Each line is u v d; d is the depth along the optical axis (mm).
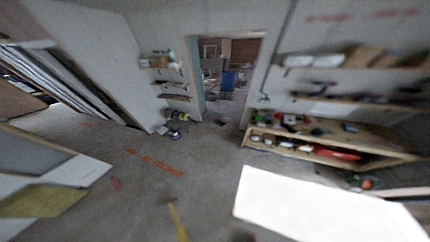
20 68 2248
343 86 1207
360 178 1293
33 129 2737
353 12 827
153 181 1576
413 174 1074
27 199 1080
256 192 1418
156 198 1397
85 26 1146
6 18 1086
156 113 2397
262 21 1024
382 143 1141
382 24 826
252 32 4002
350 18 852
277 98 1580
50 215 1210
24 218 1106
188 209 1292
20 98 3278
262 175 1599
